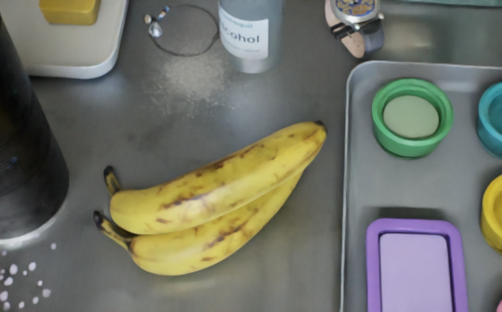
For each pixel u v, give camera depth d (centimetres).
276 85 68.9
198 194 55.4
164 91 68.5
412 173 64.3
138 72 69.5
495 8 73.4
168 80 69.1
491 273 60.0
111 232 60.7
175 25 72.2
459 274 56.0
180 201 55.5
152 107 67.7
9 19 72.0
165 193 56.1
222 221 58.1
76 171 64.5
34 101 53.8
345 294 58.5
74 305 58.8
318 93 68.5
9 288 59.4
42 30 71.4
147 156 65.2
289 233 61.9
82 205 62.9
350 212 62.3
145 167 64.7
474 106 67.7
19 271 60.1
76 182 64.0
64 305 58.8
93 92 68.4
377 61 67.2
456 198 63.2
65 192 62.3
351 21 66.2
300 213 62.7
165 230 56.6
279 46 67.5
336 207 63.0
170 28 72.0
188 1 73.6
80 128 66.6
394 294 55.6
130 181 64.1
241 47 65.9
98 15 72.4
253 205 58.8
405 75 68.3
